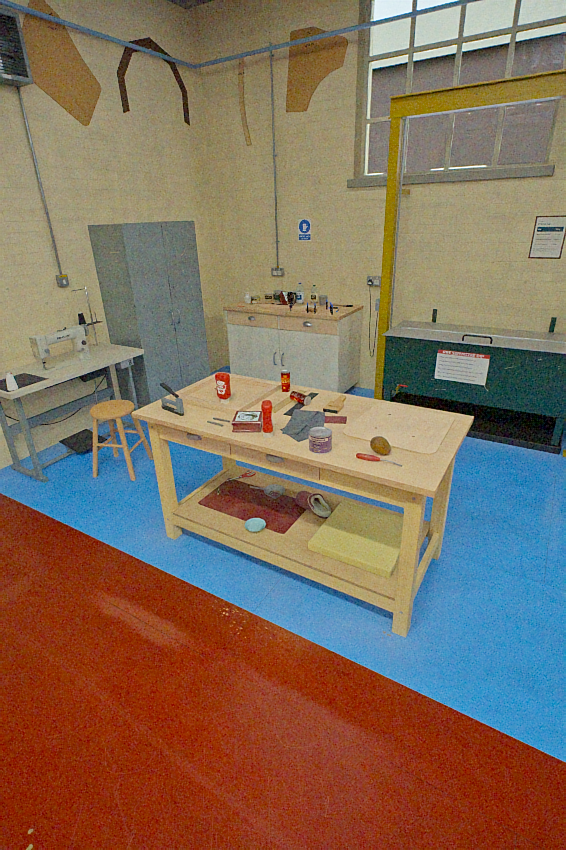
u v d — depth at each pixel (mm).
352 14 3766
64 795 1569
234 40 4334
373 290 4560
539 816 1471
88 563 2621
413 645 2060
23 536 2866
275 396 2582
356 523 2473
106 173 3940
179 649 2082
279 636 2127
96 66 3678
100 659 2048
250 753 1671
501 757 1631
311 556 2321
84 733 1756
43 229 3571
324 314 4321
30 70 3124
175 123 4469
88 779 1612
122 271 3870
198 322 4695
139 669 1997
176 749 1692
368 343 4805
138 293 3961
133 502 3166
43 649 2106
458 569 2479
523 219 3696
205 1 4154
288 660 2012
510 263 3860
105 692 1905
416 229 4139
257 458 2161
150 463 3657
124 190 4126
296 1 3941
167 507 2694
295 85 4197
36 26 3238
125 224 3711
